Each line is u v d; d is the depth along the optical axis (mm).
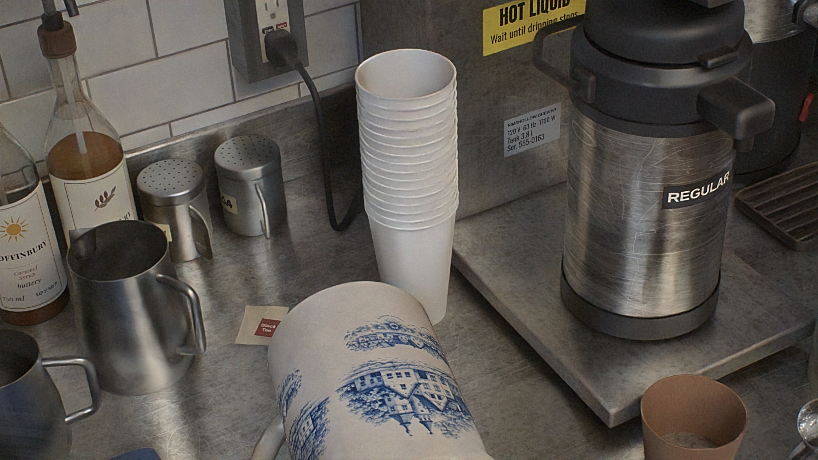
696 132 1018
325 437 946
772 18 1278
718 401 1081
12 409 1047
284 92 1399
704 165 1047
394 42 1243
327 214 1397
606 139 1045
